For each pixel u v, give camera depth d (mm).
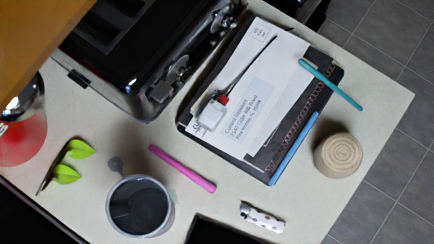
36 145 900
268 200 890
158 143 921
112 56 761
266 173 881
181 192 897
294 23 975
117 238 879
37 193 899
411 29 1950
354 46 1936
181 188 899
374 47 1933
